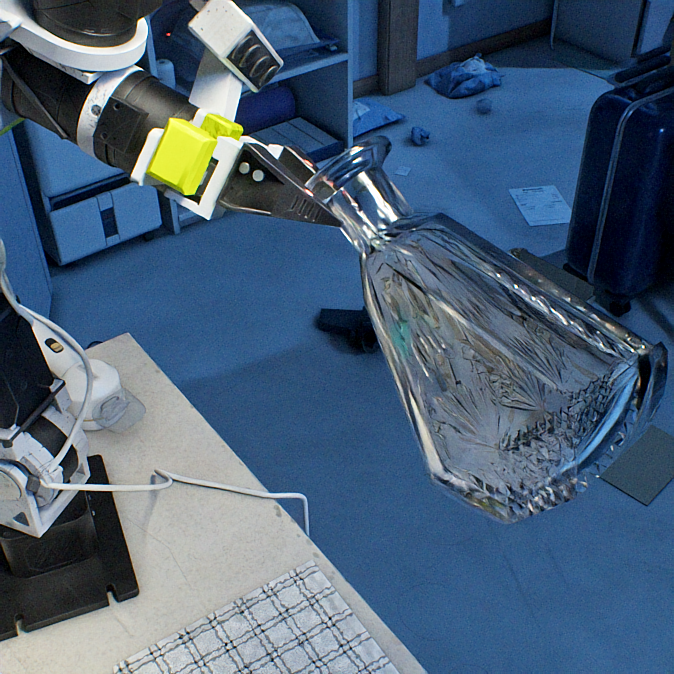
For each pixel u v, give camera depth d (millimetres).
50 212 2345
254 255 2539
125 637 791
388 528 1801
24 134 2220
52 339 1006
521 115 3177
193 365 2185
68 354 994
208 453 956
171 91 504
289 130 2906
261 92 2965
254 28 468
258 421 2036
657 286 2402
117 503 906
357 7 3101
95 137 487
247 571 841
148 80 504
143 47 494
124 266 2507
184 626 798
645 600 1667
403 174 2867
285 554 856
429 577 1712
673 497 1852
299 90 2954
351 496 1866
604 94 2080
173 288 2425
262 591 820
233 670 760
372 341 2213
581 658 1579
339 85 2754
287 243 2583
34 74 496
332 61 2631
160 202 2615
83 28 464
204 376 2154
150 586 830
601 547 1759
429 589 1691
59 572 831
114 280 2457
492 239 2584
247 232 2629
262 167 460
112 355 1080
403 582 1704
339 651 773
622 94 2061
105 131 485
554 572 1716
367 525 1808
